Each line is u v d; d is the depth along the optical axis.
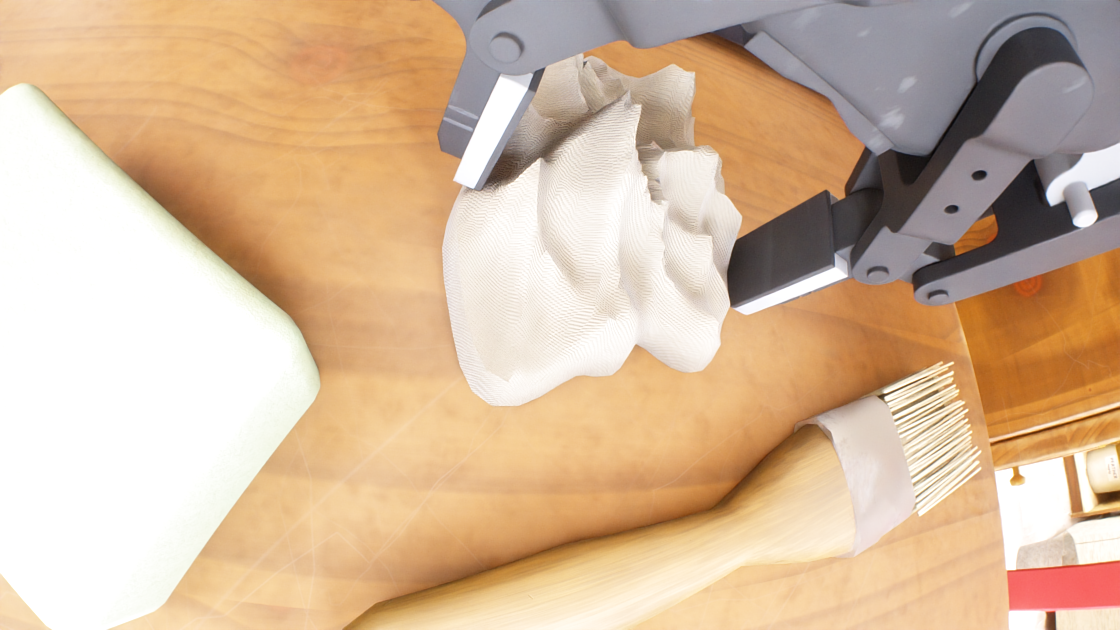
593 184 0.102
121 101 0.100
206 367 0.058
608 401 0.115
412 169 0.122
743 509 0.100
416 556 0.089
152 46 0.109
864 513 0.109
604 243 0.105
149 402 0.053
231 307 0.062
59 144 0.059
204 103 0.109
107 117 0.097
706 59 0.191
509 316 0.104
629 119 0.094
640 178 0.101
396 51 0.136
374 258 0.109
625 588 0.084
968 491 0.152
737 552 0.095
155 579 0.057
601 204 0.102
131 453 0.050
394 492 0.093
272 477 0.086
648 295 0.114
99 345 0.053
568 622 0.079
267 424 0.071
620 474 0.109
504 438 0.104
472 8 0.064
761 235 0.123
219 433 0.058
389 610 0.074
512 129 0.083
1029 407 0.201
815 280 0.103
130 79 0.103
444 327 0.109
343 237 0.109
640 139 0.136
